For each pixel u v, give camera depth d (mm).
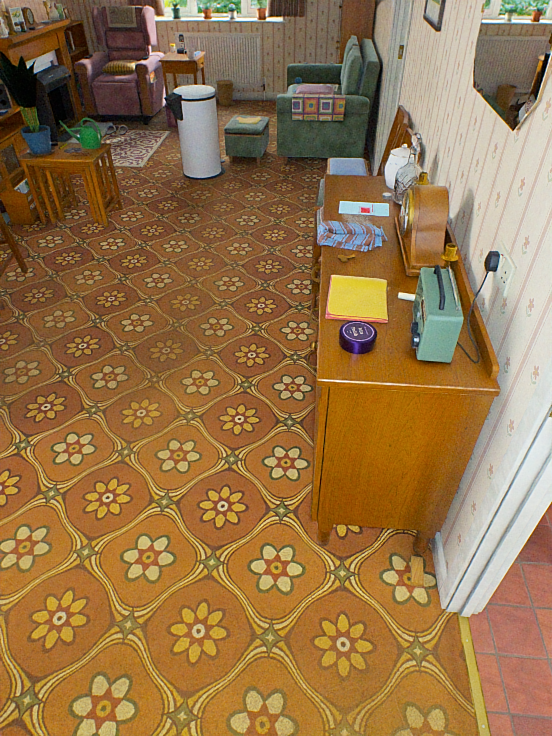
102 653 1535
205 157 4347
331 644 1553
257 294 3051
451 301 1227
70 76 5047
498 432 1267
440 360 1261
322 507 1618
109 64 5481
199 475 2037
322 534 1746
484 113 1514
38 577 1717
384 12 4385
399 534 1835
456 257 1424
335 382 1235
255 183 4397
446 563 1651
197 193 4233
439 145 2069
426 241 1592
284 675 1488
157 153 5000
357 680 1478
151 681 1477
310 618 1611
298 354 2617
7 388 2429
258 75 6342
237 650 1540
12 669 1503
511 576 1715
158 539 1823
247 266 3307
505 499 1203
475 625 1594
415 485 1498
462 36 1808
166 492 1975
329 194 2103
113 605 1645
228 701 1438
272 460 2093
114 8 5465
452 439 1350
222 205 4045
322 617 1614
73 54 5597
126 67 5463
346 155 4587
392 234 1824
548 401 990
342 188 2152
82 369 2533
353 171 2925
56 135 4928
